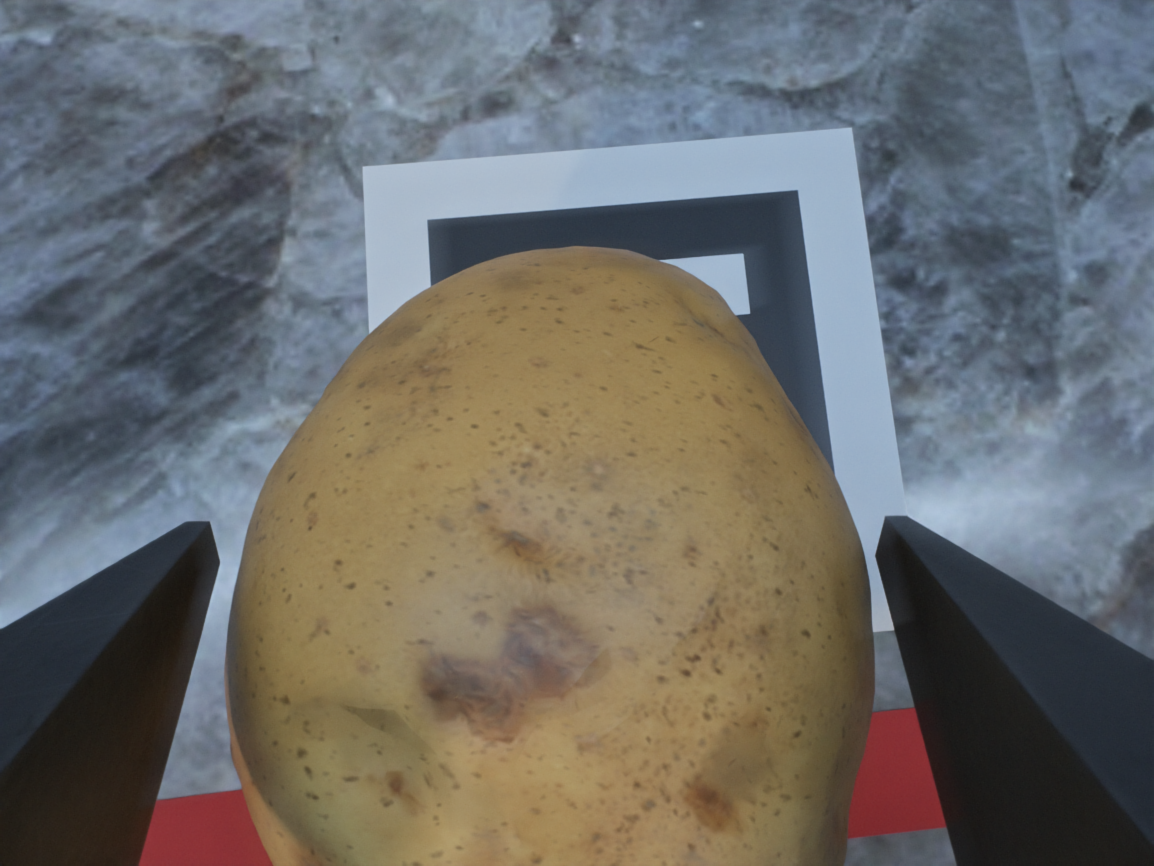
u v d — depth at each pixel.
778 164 0.162
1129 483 0.152
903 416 0.154
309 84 0.166
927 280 0.158
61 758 0.071
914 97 0.165
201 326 0.158
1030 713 0.073
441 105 0.165
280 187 0.162
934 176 0.162
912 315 0.157
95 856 0.076
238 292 0.159
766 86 0.165
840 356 0.156
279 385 0.156
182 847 0.142
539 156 0.163
